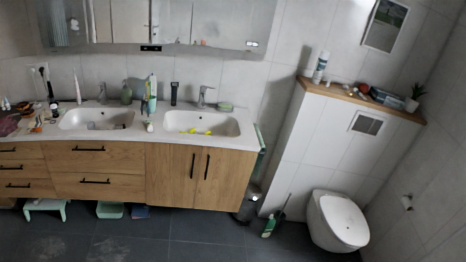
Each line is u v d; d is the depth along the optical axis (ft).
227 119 5.289
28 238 6.876
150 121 4.927
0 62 4.825
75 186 5.797
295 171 5.967
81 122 5.558
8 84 5.278
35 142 4.871
